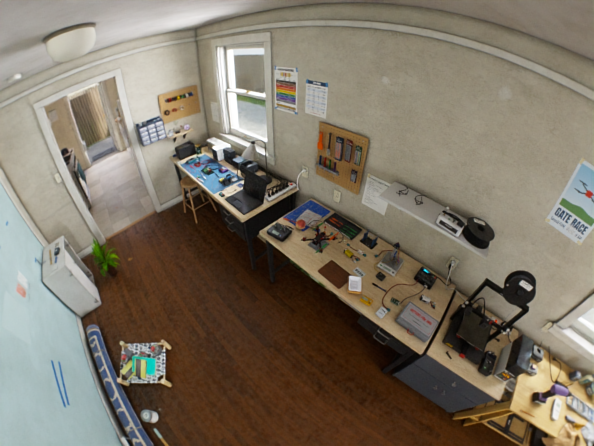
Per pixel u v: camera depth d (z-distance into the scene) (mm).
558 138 653
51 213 1968
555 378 774
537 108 682
